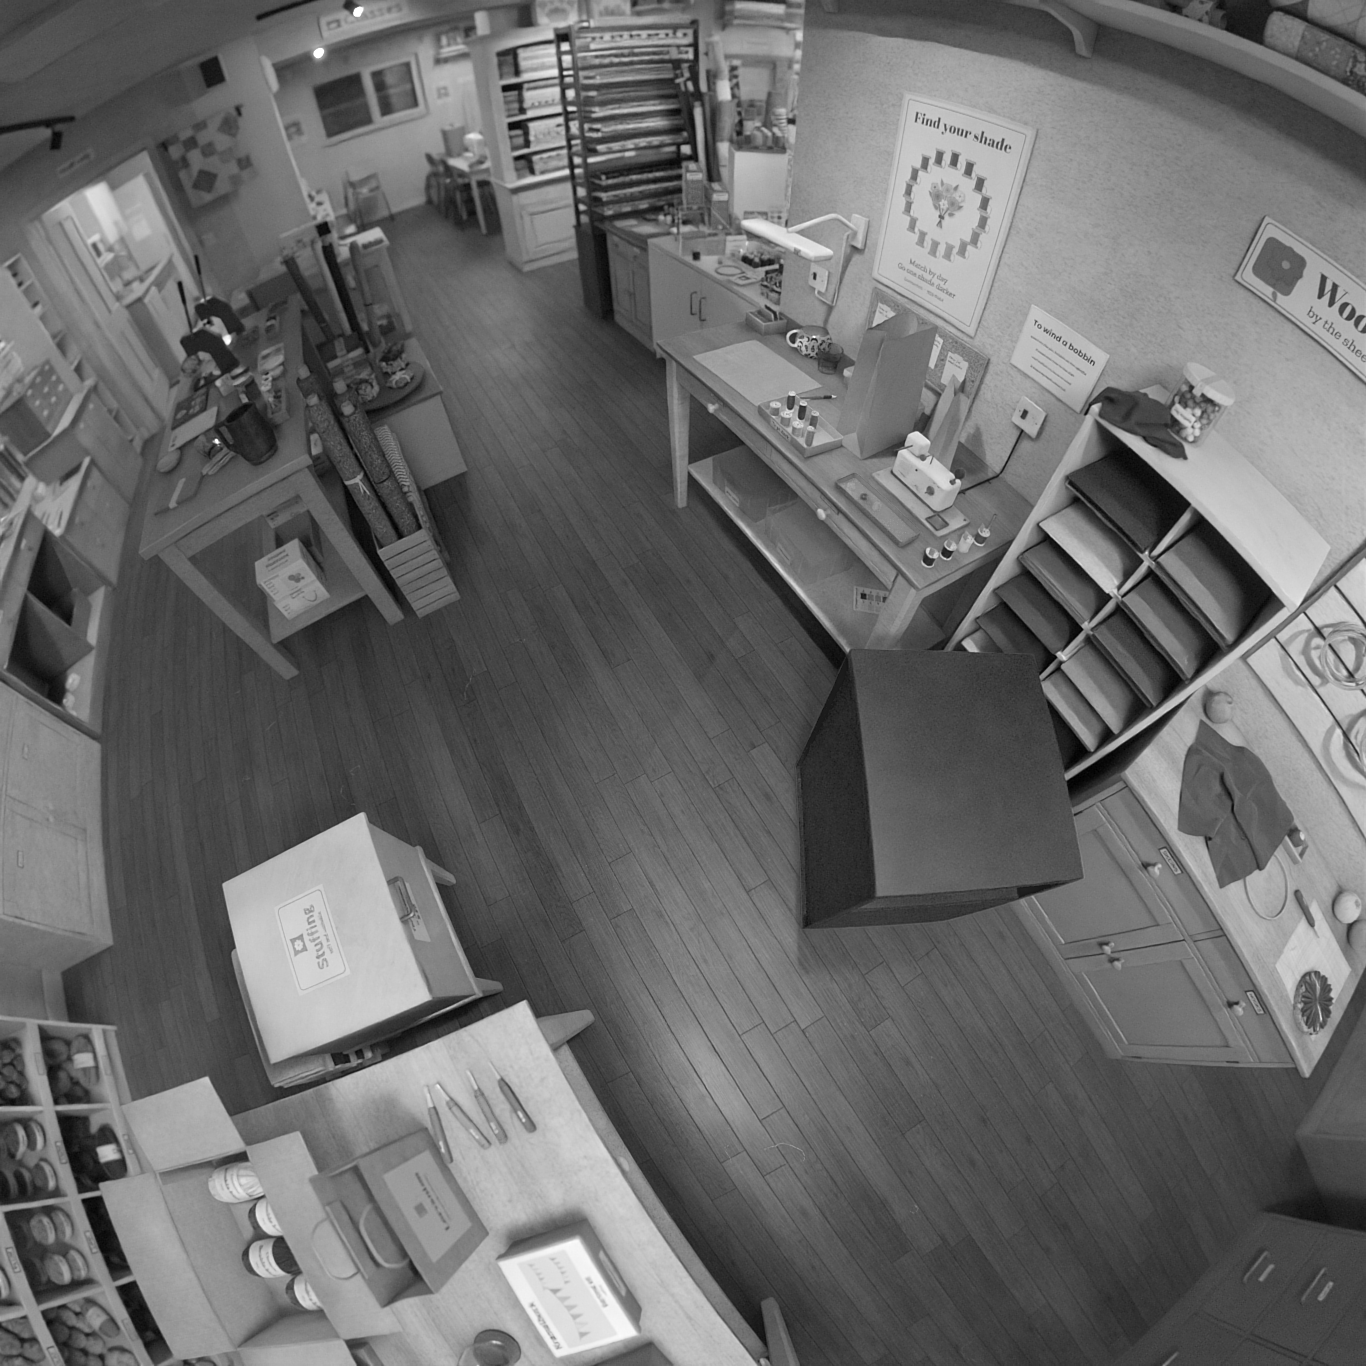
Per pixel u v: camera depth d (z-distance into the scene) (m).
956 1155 1.252
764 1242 1.162
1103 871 1.178
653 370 3.054
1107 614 1.094
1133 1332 0.779
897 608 1.398
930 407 1.567
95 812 1.739
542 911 1.672
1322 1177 0.839
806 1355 0.945
